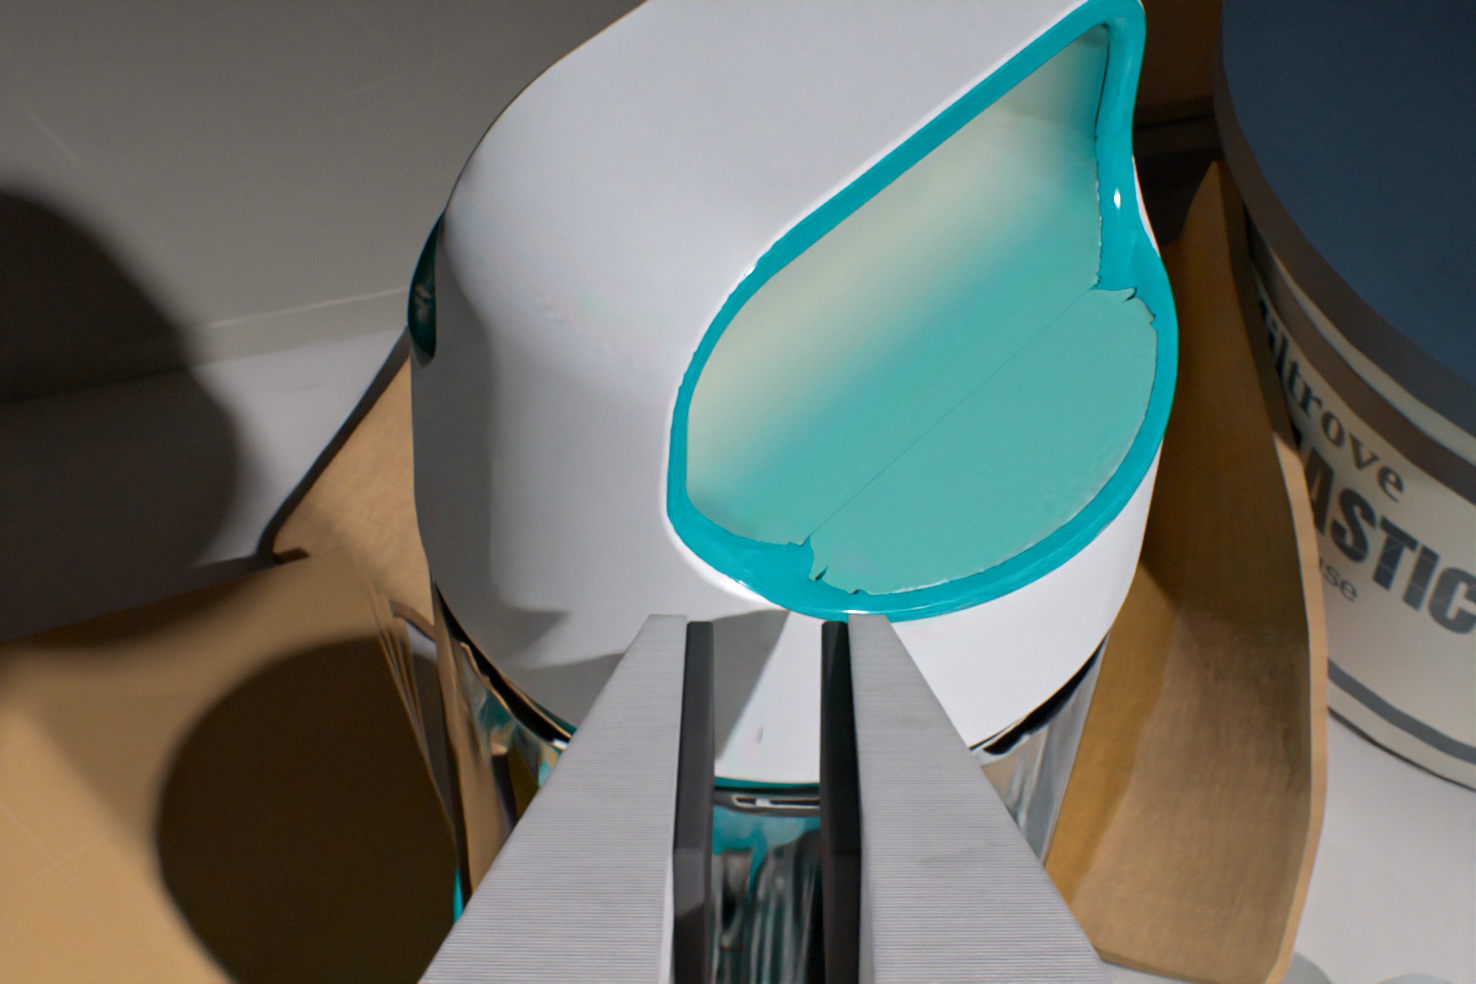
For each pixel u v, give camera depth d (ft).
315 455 1.647
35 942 1.309
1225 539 1.482
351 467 1.608
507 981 0.453
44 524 1.601
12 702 1.405
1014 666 0.698
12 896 1.326
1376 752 1.533
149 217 1.725
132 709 1.406
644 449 0.613
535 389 0.621
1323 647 1.393
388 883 1.343
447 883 1.345
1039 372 0.704
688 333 0.591
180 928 1.319
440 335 0.652
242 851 1.351
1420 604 1.402
